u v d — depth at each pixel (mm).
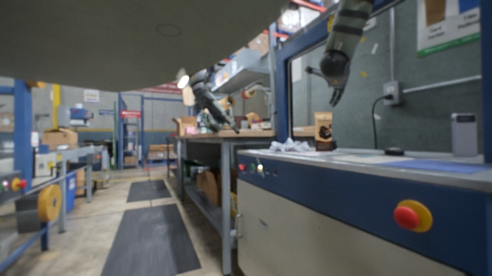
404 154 795
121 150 5783
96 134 7555
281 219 809
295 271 734
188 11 200
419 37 997
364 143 1252
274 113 2033
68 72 375
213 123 605
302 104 1747
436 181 376
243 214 1126
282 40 1982
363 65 1256
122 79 423
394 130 1101
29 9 195
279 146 938
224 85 2566
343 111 1384
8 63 328
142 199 2881
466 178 341
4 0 182
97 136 7567
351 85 1330
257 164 982
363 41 1255
